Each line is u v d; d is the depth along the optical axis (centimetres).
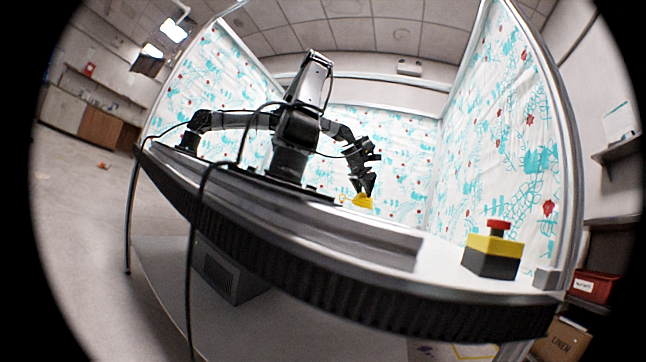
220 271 52.8
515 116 27.2
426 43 167.6
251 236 16.0
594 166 31.5
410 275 14.1
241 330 38.3
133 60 201.8
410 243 15.5
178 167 30.0
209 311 39.5
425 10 123.8
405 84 191.3
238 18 179.4
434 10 119.0
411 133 118.1
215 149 97.2
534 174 19.8
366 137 70.8
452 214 61.8
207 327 32.3
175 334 32.1
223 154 104.2
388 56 206.8
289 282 13.7
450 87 82.1
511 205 25.9
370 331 56.1
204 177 16.2
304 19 179.7
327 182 127.3
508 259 13.9
